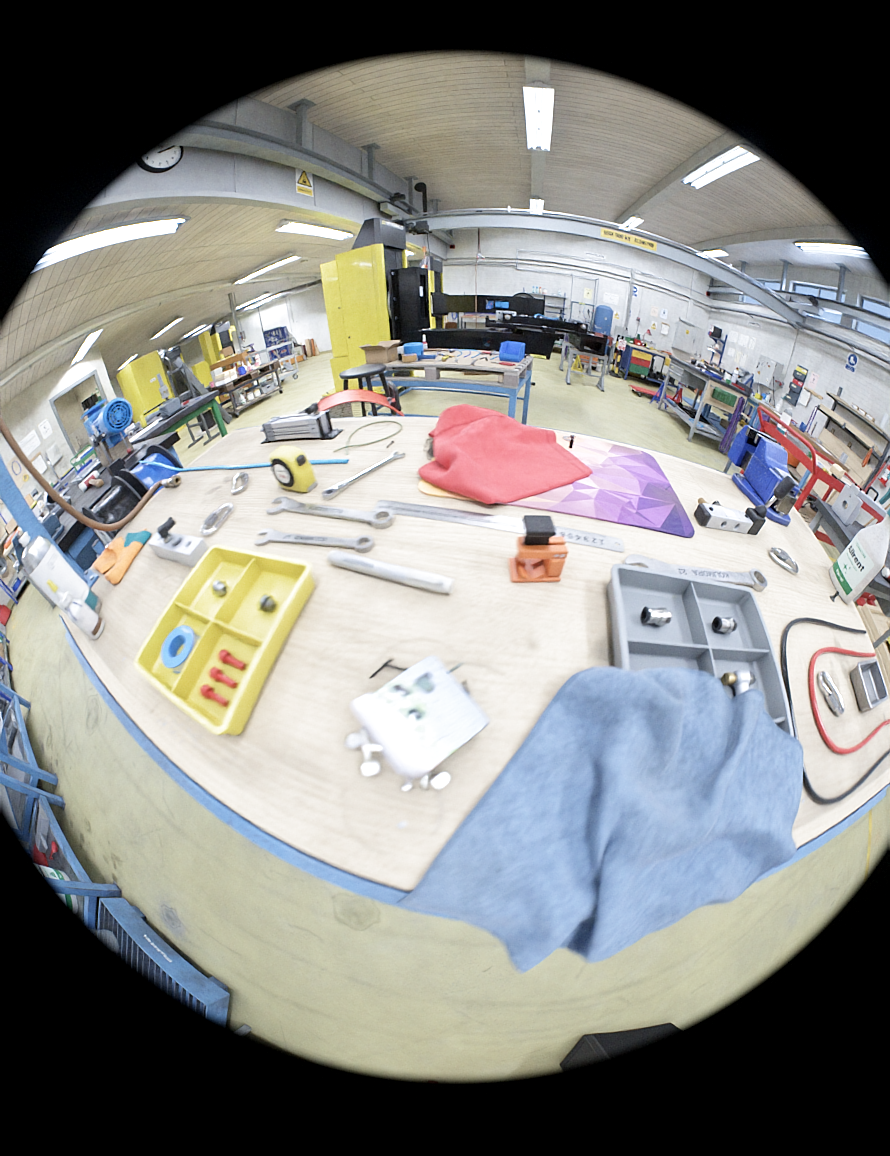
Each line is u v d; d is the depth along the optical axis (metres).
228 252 1.677
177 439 0.823
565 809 0.158
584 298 5.502
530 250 4.754
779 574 0.294
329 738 0.198
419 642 0.257
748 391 2.058
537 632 0.261
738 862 0.088
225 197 0.601
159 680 0.194
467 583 0.300
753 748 0.142
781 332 2.275
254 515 0.389
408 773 0.153
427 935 0.460
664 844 0.102
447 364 1.733
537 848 0.140
